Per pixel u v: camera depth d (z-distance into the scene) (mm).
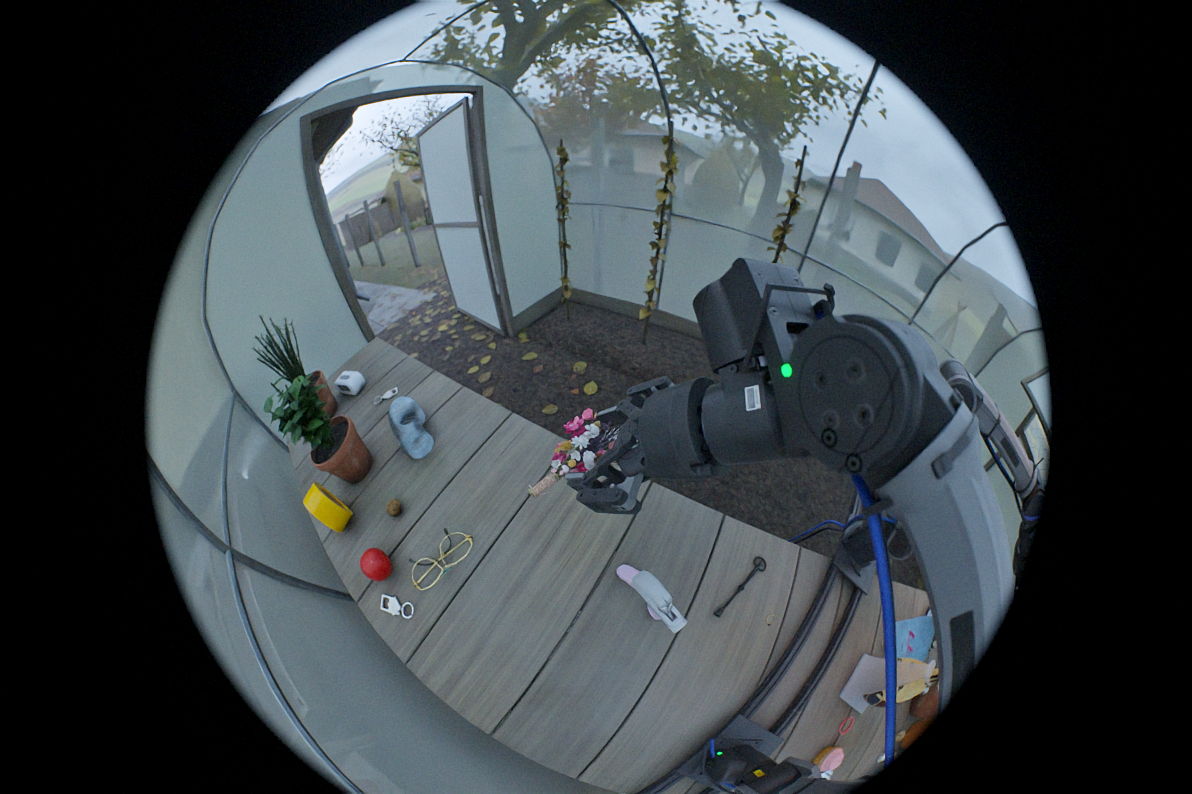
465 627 316
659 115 817
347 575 327
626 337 1874
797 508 1137
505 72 540
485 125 830
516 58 430
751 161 854
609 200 1522
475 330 2118
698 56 330
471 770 137
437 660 269
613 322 2002
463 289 2008
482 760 179
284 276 463
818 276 1179
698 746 180
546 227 1752
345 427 434
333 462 371
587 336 1875
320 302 684
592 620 341
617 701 252
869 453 60
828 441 78
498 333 2072
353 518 407
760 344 127
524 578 380
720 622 327
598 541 425
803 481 1235
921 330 843
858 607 283
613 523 446
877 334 51
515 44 317
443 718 252
